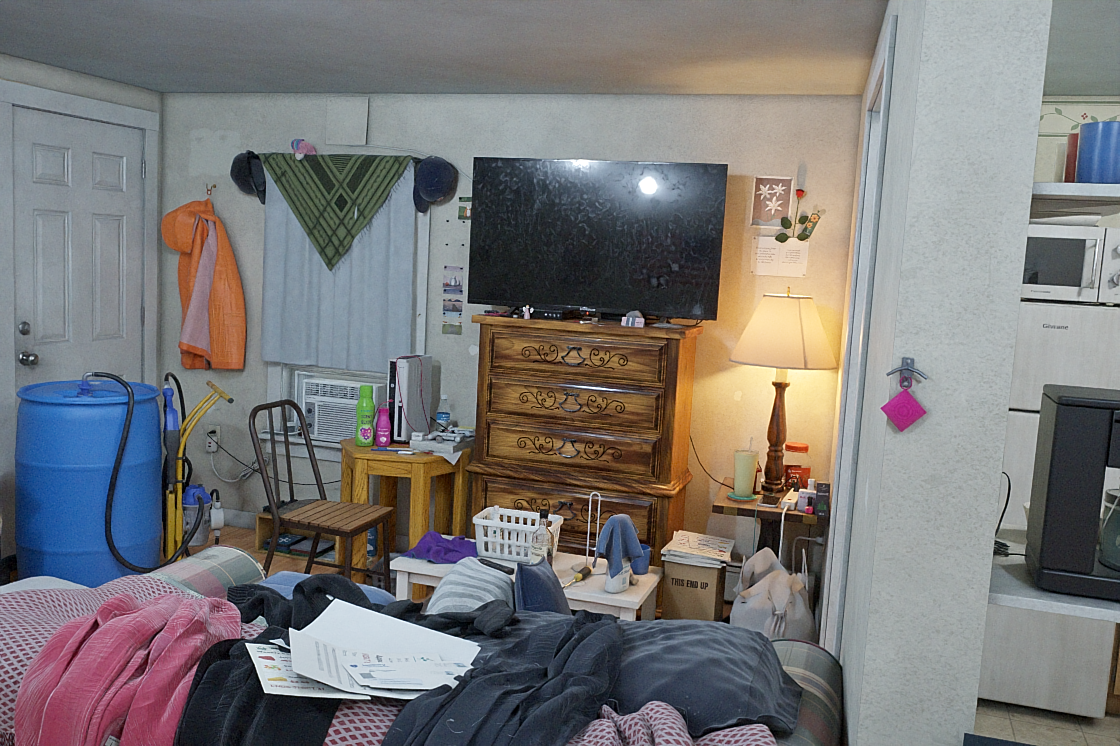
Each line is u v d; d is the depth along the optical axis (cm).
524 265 442.3
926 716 167.2
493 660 178.6
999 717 353.5
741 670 179.5
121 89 497.7
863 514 201.0
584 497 423.8
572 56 364.8
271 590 221.5
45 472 371.9
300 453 518.5
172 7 324.8
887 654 168.2
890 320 173.7
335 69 424.1
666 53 350.2
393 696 166.0
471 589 230.5
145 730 170.2
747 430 446.7
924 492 163.9
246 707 167.5
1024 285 351.6
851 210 424.0
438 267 485.9
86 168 480.9
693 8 288.7
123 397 379.4
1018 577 173.4
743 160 436.0
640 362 410.6
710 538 400.4
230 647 186.3
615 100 451.0
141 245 520.5
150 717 170.9
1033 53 152.8
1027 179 154.8
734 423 448.2
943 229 159.2
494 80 428.7
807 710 196.8
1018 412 346.0
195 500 412.3
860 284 321.8
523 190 439.1
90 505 375.3
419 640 192.7
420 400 469.1
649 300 428.9
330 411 509.9
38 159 454.6
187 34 367.4
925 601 165.5
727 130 436.9
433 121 479.4
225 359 514.5
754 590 365.7
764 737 158.8
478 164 443.5
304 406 510.2
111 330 506.0
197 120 520.4
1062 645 348.3
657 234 425.2
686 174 419.5
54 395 375.5
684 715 171.0
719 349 447.1
